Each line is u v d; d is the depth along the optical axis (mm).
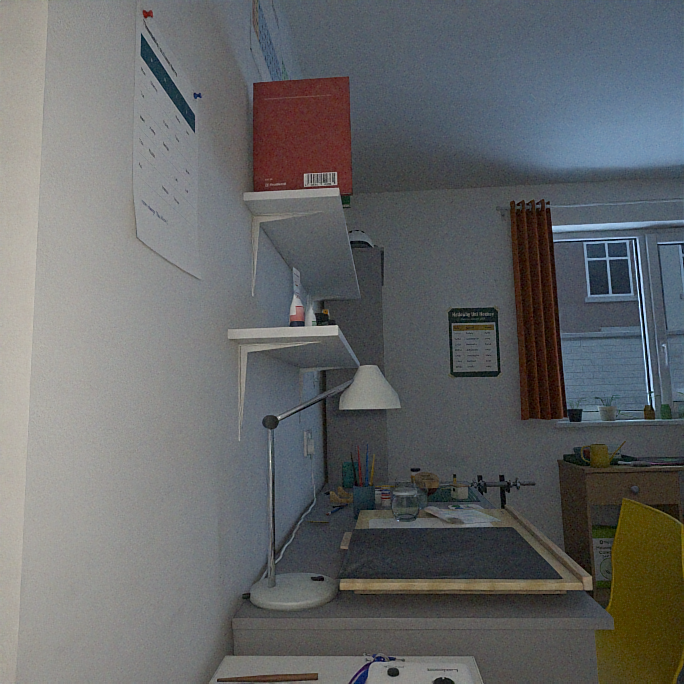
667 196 3201
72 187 475
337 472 2354
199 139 828
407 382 3166
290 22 1817
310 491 1925
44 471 422
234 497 952
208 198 862
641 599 1315
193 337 770
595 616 822
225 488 900
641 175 3169
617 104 2386
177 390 703
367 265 2461
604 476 2622
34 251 422
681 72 2161
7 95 440
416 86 2208
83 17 503
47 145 441
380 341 2413
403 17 1808
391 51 1982
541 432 3080
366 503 1528
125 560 548
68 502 453
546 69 2117
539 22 1850
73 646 453
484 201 3271
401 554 1041
